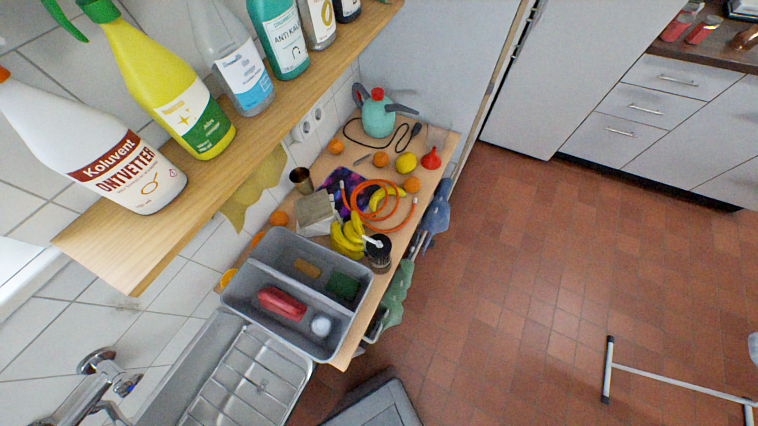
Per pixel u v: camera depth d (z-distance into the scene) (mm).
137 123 446
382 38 873
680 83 1331
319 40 593
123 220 414
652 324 1496
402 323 1545
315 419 1344
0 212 350
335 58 601
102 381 516
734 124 1367
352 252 753
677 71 1300
